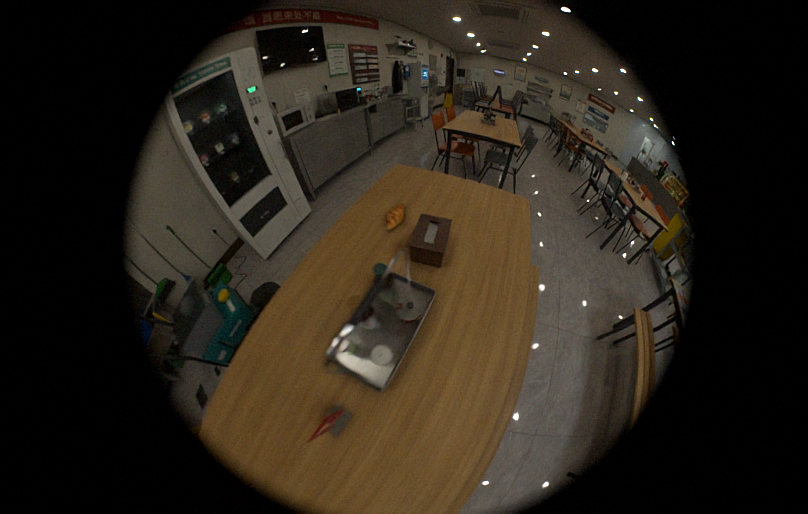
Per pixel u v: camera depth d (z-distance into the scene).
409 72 3.114
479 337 0.422
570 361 0.862
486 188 0.821
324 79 1.722
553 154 3.162
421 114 4.013
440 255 0.506
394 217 0.655
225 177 1.086
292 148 1.452
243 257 1.542
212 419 0.193
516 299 0.478
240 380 0.314
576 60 1.643
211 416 0.199
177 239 0.860
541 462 0.443
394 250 0.604
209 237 1.227
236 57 0.433
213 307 0.689
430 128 3.695
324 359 0.392
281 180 1.341
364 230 0.665
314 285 0.527
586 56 1.174
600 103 3.519
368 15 1.447
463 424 0.289
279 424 0.261
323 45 1.297
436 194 0.789
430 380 0.364
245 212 1.111
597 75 1.729
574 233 1.623
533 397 0.772
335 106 1.793
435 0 1.022
